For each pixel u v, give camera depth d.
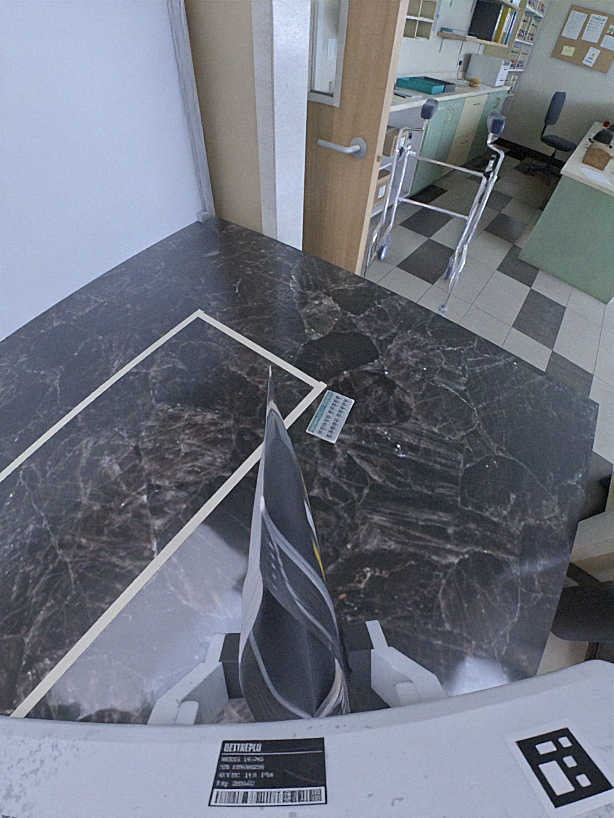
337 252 1.314
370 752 0.063
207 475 0.557
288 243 1.074
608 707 0.063
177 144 0.810
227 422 0.616
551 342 1.983
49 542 0.473
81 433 0.583
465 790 0.052
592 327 2.118
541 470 0.595
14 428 0.578
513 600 0.468
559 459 0.610
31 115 0.517
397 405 0.658
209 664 0.101
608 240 2.016
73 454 0.559
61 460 0.551
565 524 0.537
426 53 2.430
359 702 0.391
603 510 1.373
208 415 0.622
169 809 0.051
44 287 0.731
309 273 0.879
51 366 0.666
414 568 0.493
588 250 2.146
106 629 0.416
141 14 0.550
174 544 0.491
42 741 0.062
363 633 0.114
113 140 0.673
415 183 2.768
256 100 0.713
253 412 0.631
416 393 0.677
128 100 0.644
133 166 0.750
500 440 0.627
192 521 0.513
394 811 0.050
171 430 0.600
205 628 0.431
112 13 0.512
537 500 0.561
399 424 0.635
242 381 0.669
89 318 0.752
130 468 0.554
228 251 0.923
